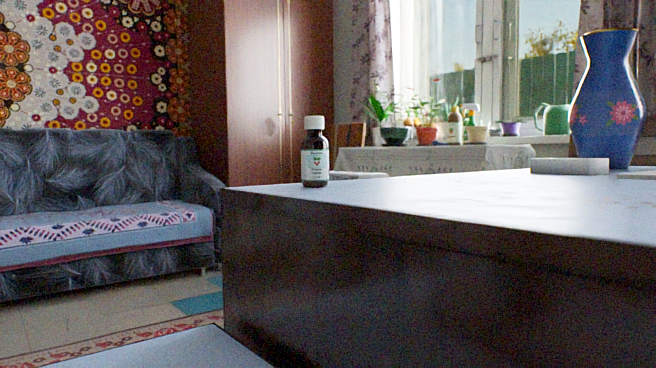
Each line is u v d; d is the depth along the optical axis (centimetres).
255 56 305.3
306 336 39.5
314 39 333.7
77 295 240.7
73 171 277.2
